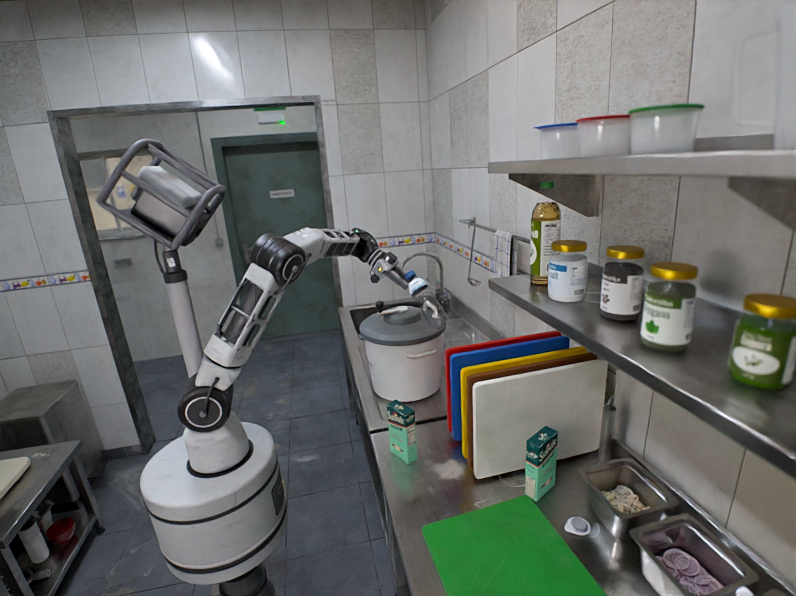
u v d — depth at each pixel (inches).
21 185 85.37
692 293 27.13
